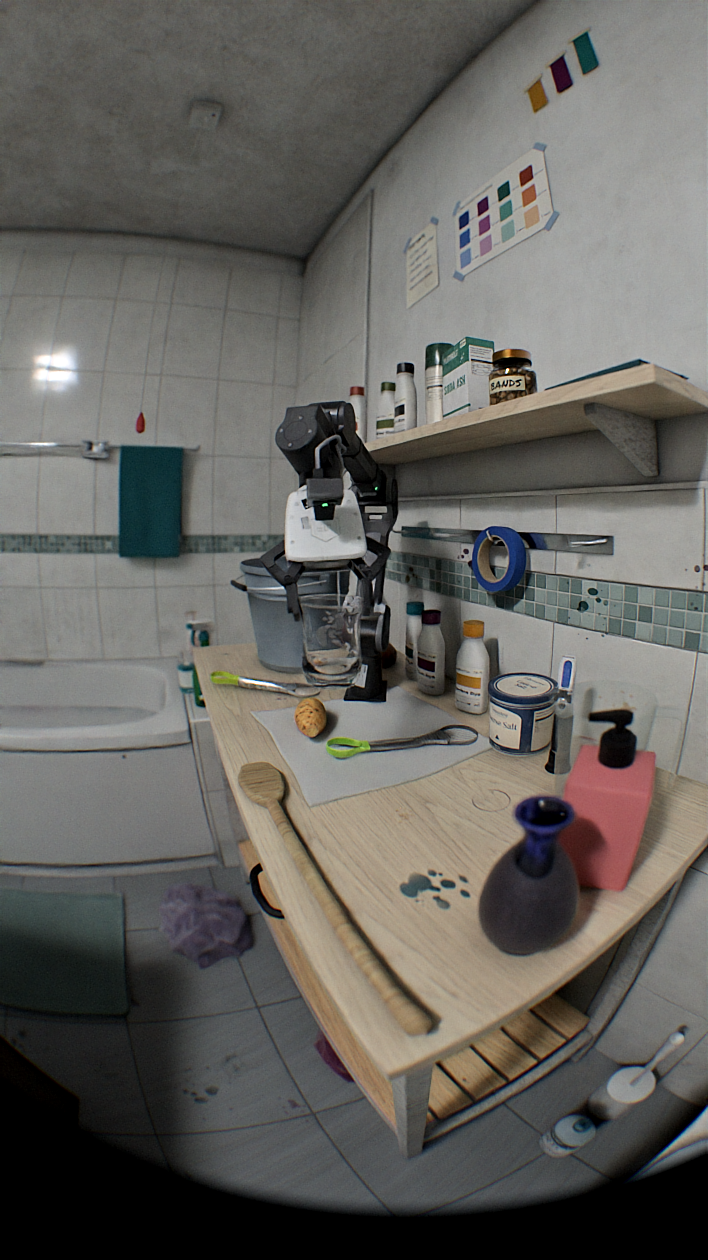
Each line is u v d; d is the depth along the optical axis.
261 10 0.622
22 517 1.319
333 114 1.057
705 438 0.476
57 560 1.393
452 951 0.231
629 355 0.572
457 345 0.740
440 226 0.987
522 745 0.560
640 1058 0.279
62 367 1.408
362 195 1.425
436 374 0.851
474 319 0.880
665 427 0.527
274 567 0.519
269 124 1.068
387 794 0.480
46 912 0.577
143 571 1.583
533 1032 0.378
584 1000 0.449
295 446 0.533
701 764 0.428
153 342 1.615
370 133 1.156
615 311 0.587
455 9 0.660
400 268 1.158
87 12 0.444
